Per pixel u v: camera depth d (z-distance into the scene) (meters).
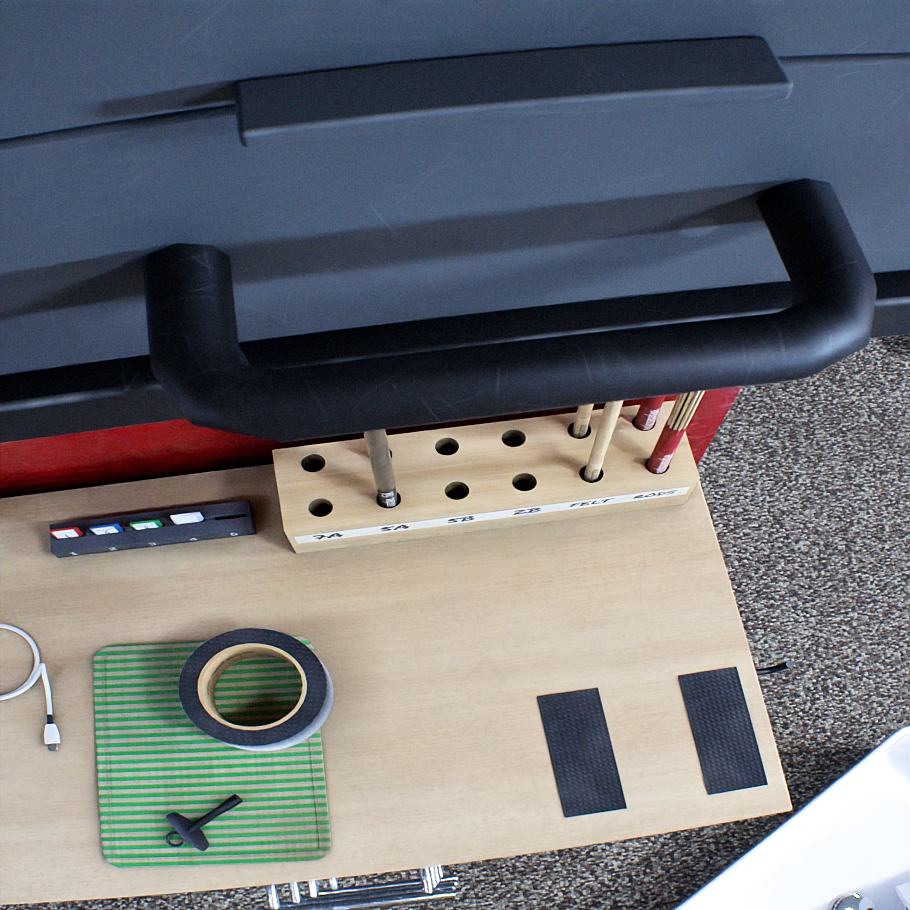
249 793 0.898
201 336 0.177
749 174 0.186
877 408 1.989
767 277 0.225
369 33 0.141
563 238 0.200
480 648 0.955
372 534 0.965
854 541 1.882
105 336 0.210
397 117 0.143
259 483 1.020
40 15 0.127
